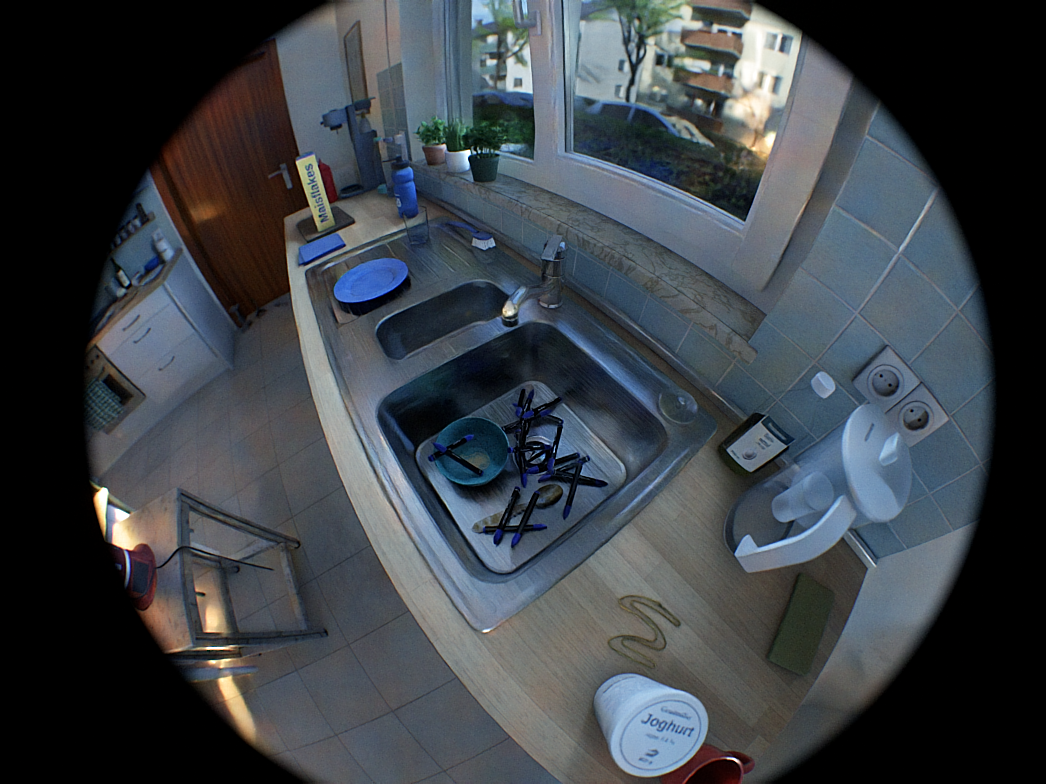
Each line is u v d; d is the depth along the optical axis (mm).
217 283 1508
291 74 872
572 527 557
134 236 752
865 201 181
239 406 1451
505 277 701
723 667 271
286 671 716
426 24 548
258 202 1443
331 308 629
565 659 290
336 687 736
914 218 140
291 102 1033
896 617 268
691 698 178
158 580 335
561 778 188
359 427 451
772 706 220
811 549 185
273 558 1006
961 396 154
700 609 323
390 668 835
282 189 1515
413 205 896
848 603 293
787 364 381
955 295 130
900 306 201
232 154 1045
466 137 667
